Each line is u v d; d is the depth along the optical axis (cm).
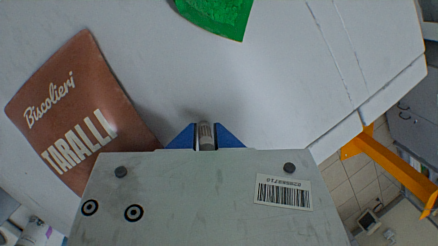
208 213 8.2
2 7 8.9
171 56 13.8
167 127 16.2
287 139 18.6
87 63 10.9
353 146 173.9
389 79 17.5
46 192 16.7
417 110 115.0
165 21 12.6
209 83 15.2
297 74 15.9
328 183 191.2
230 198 8.8
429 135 115.3
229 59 14.6
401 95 18.9
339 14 14.1
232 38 13.2
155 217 7.9
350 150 175.3
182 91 15.1
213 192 9.0
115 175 9.1
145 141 13.9
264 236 7.7
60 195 17.2
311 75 16.1
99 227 7.2
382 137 178.0
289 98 16.8
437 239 166.5
